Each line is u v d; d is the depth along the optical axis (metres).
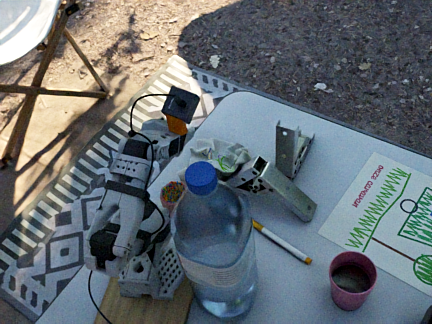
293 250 0.826
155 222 0.719
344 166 0.928
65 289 0.845
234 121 1.032
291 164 0.873
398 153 0.931
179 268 0.808
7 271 1.668
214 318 0.782
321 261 0.818
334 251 0.826
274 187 0.833
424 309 0.750
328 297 0.780
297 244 0.843
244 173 0.847
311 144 0.970
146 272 0.749
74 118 2.084
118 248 0.637
